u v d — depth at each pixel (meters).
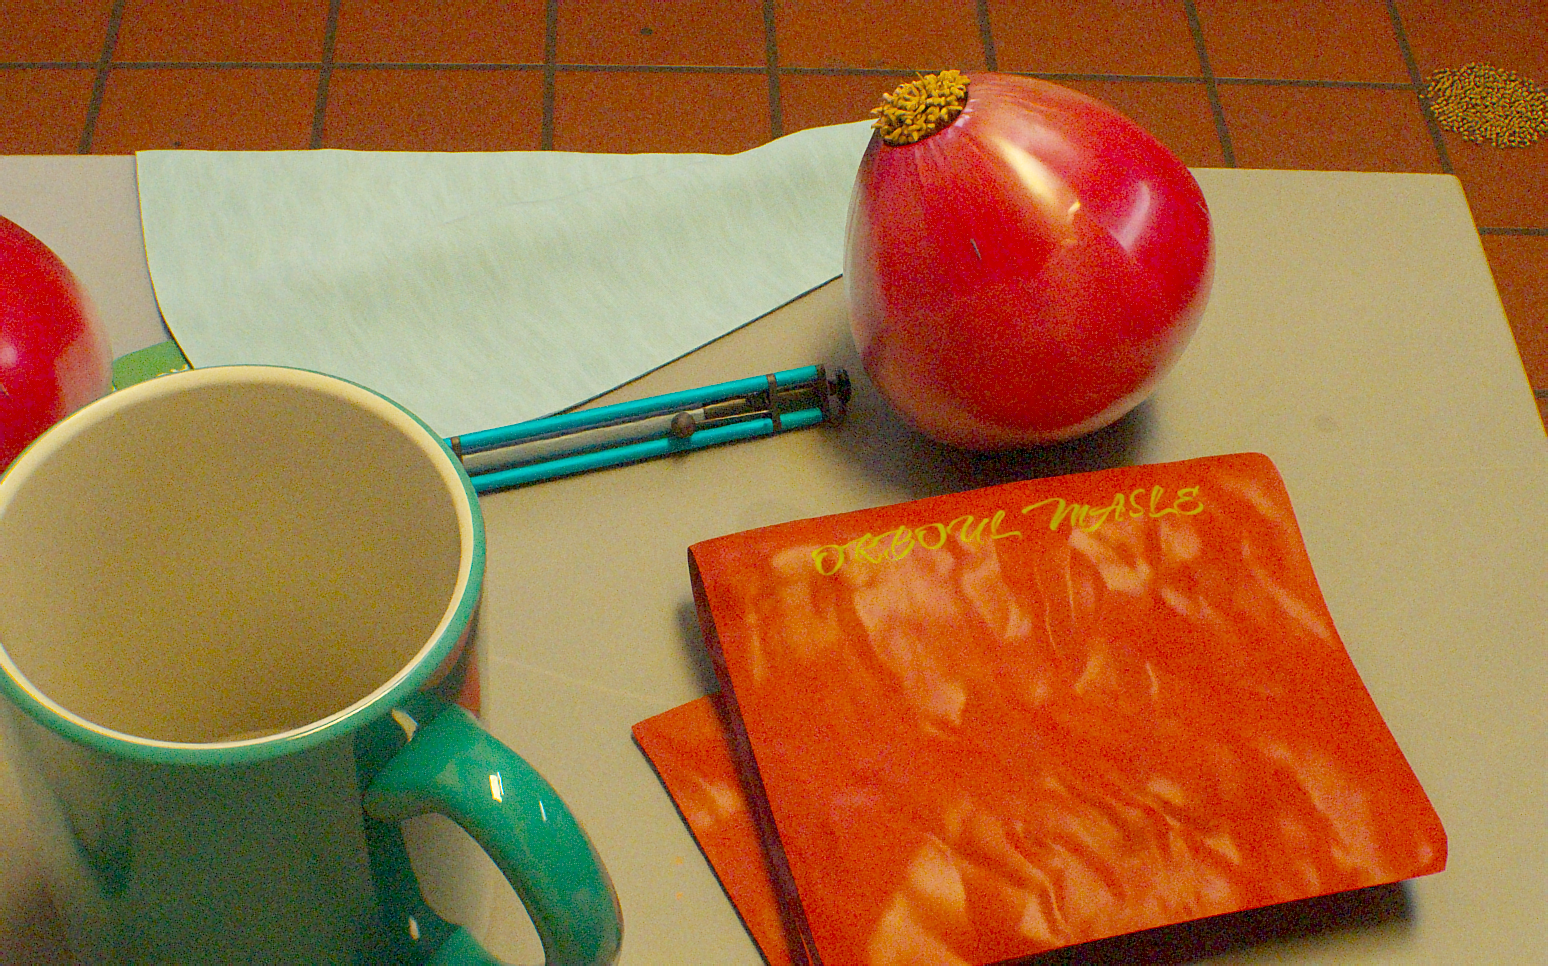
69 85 1.768
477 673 0.392
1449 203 0.605
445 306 0.551
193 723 0.461
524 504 0.522
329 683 0.461
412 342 0.547
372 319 0.547
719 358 0.554
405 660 0.445
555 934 0.372
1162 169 0.502
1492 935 0.463
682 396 0.529
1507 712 0.499
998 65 1.838
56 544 0.407
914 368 0.505
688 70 1.814
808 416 0.539
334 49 1.809
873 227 0.502
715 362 0.553
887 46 1.846
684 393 0.530
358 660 0.454
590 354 0.551
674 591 0.509
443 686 0.377
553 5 1.857
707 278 0.568
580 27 1.841
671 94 1.794
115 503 0.415
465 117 1.765
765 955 0.452
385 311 0.548
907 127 0.498
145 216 0.572
